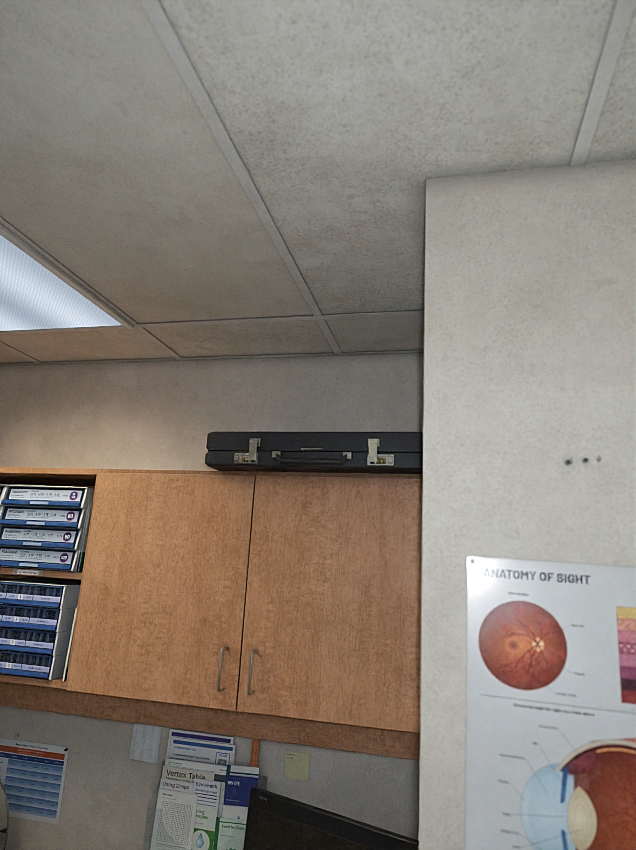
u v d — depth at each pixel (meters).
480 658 0.869
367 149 1.024
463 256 1.037
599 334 0.949
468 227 1.049
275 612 1.528
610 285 0.964
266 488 1.619
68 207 1.248
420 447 1.481
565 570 0.872
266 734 1.622
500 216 1.040
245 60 0.855
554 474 0.911
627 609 0.840
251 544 1.589
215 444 1.615
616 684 0.819
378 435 1.515
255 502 1.617
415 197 1.149
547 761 0.815
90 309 1.741
